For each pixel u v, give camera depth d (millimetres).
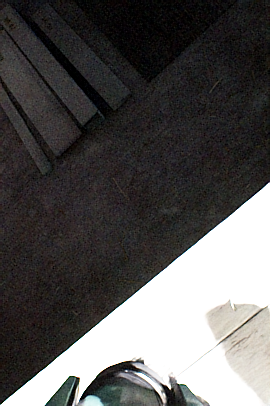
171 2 1592
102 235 1483
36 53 1687
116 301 1414
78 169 1573
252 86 1417
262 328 499
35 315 1503
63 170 1594
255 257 518
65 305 1472
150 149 1492
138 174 1487
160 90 1530
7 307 1547
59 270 1507
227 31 1491
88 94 1631
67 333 1447
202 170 1412
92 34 1686
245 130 1392
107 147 1552
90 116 1538
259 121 1383
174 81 1519
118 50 1628
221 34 1497
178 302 537
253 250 521
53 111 1645
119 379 178
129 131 1536
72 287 1478
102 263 1460
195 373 513
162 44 1566
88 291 1455
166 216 1419
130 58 1594
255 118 1390
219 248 535
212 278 530
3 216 1640
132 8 1641
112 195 1503
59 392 178
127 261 1431
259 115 1387
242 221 533
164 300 544
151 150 1490
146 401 175
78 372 562
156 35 1578
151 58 1564
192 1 1563
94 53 1650
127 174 1501
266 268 511
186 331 526
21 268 1563
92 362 558
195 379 512
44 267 1532
